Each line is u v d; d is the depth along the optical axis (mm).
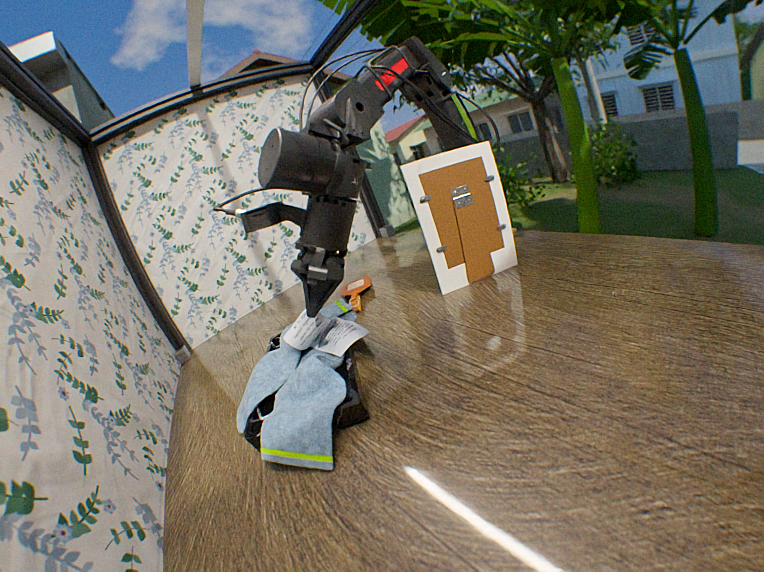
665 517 65
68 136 307
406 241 829
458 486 166
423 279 541
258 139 721
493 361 277
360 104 257
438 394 268
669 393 127
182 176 607
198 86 539
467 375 276
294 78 738
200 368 539
